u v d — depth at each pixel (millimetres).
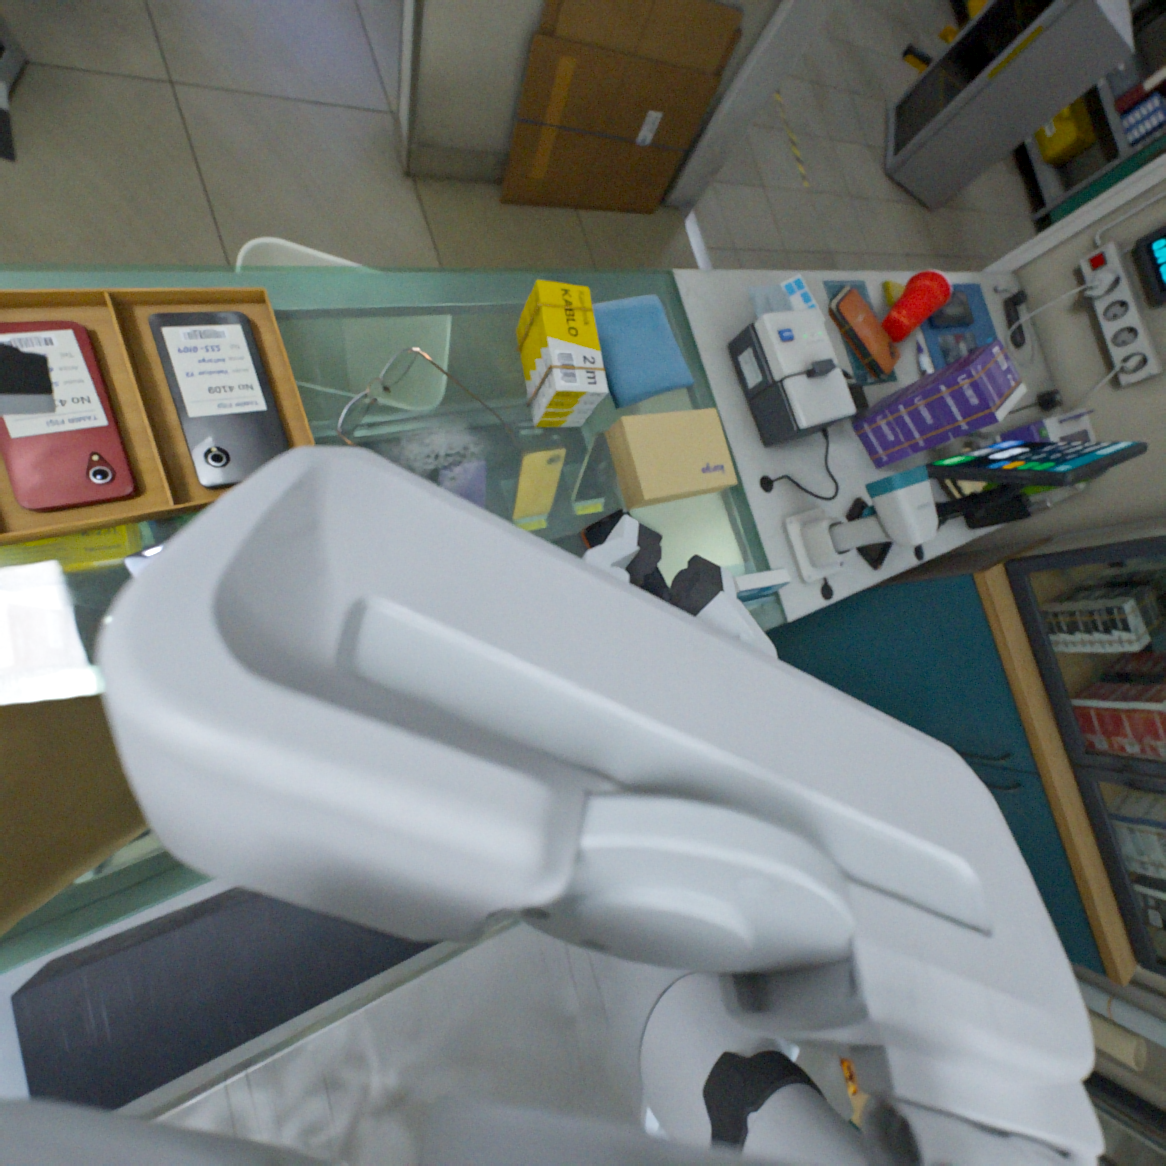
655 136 1660
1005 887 108
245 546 69
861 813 102
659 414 594
